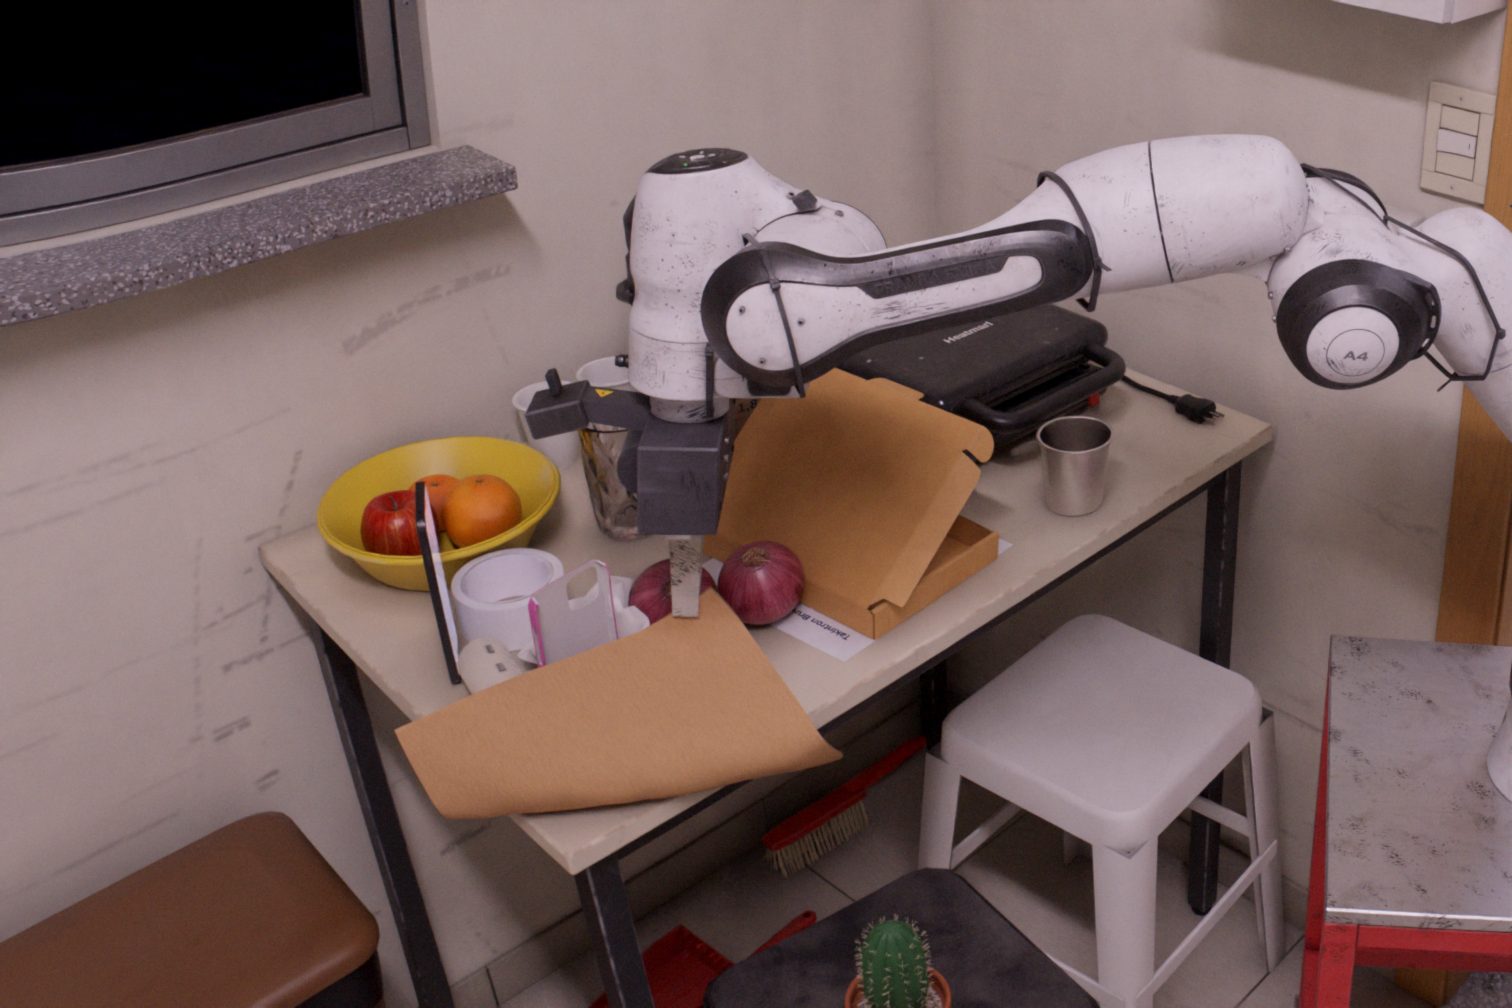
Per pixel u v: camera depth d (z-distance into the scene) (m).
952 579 1.388
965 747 1.622
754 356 0.970
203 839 1.293
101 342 1.172
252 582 1.330
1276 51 1.630
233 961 1.173
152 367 1.211
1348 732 1.424
